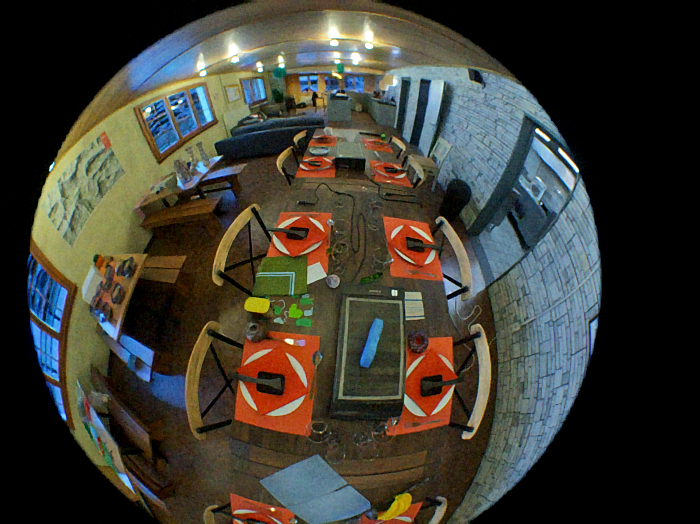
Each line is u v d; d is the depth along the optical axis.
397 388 0.462
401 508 0.191
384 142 1.522
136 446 0.666
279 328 0.698
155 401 1.089
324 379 0.597
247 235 1.994
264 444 0.473
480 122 0.882
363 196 1.052
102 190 0.908
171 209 1.793
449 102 1.266
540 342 0.527
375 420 0.503
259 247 1.892
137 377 1.191
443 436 0.409
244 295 1.632
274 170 2.723
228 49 0.642
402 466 0.376
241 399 0.564
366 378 0.489
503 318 1.138
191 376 0.538
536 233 1.260
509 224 1.995
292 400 0.542
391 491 0.307
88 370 0.688
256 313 0.669
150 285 1.781
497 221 1.672
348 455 0.440
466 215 1.838
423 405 0.489
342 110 4.099
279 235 0.897
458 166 1.772
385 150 1.444
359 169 1.197
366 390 0.471
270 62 2.152
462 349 1.224
